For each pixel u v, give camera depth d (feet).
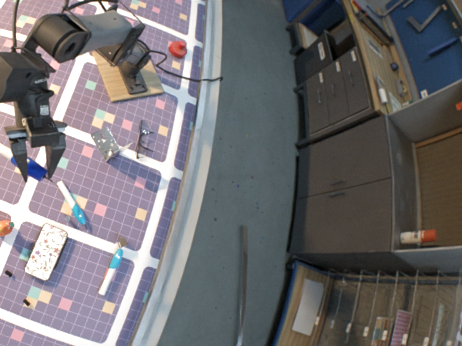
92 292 2.404
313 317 4.209
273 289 4.885
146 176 2.657
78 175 2.668
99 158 2.706
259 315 4.759
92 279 2.433
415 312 1.877
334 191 3.999
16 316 2.361
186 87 2.901
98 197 2.615
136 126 2.785
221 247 5.190
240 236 5.206
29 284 2.432
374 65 3.263
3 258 2.492
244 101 6.033
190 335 4.763
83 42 1.286
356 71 3.659
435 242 1.754
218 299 4.920
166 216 2.558
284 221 5.264
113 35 1.456
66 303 2.385
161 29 3.110
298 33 6.090
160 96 2.870
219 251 5.171
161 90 2.848
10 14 3.166
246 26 6.703
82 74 2.937
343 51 4.922
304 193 4.953
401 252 2.049
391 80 3.197
